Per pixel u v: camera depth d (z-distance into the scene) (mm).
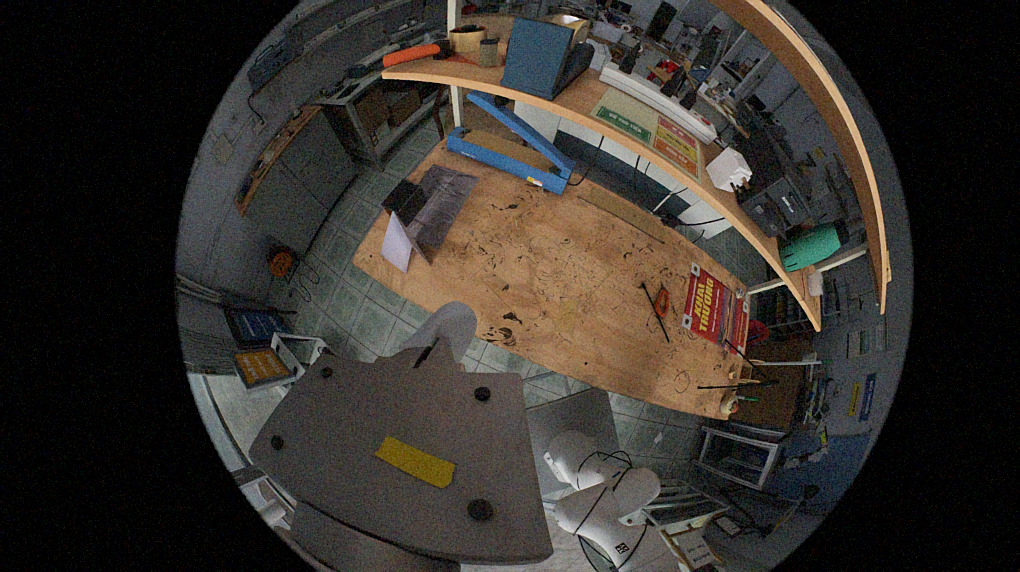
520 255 604
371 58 709
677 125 333
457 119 607
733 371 633
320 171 956
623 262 660
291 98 461
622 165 806
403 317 1256
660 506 856
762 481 559
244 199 400
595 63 1243
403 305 1275
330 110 915
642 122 303
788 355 862
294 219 888
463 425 60
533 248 616
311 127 669
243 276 625
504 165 635
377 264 520
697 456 1344
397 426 53
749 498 926
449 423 60
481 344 1317
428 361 100
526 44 193
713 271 740
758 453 1109
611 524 247
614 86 323
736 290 747
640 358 595
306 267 1142
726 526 439
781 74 1605
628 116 299
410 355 107
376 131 1229
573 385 1354
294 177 742
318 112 641
